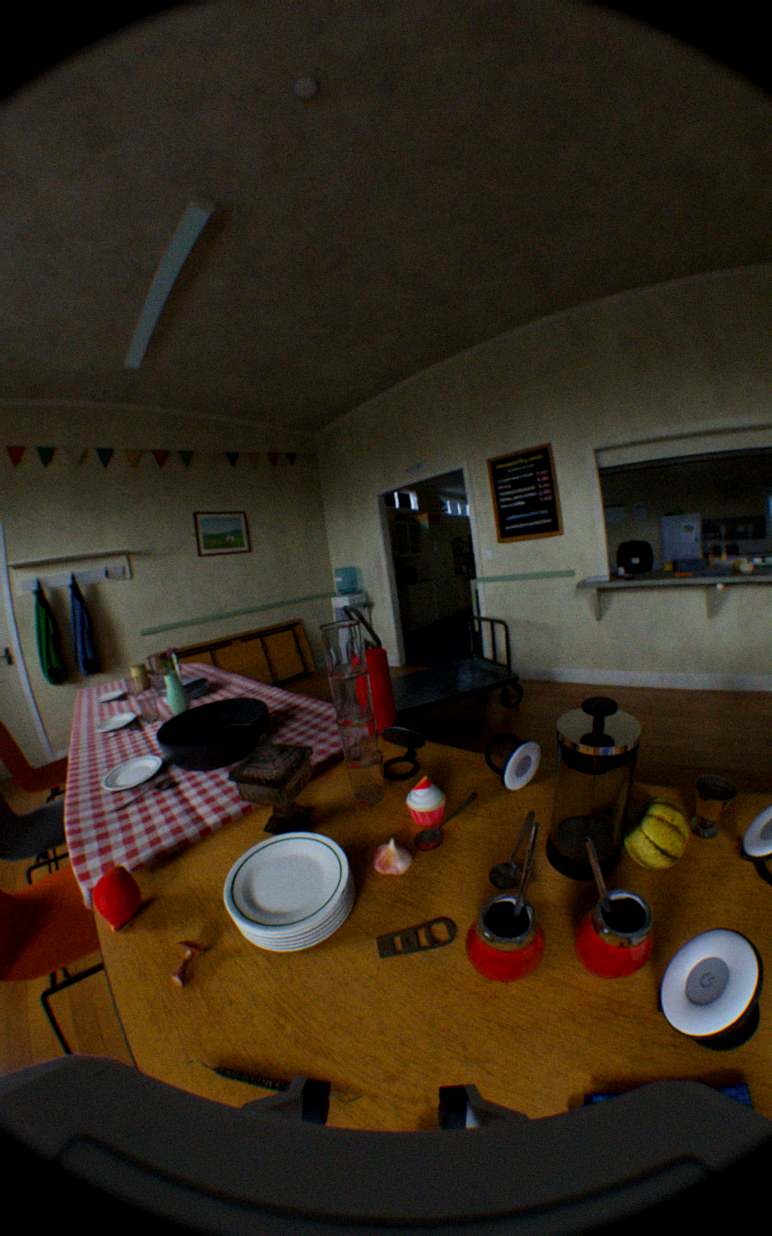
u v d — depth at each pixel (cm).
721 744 129.6
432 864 40.7
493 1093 11.3
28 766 106.5
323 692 333.5
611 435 203.6
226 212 90.9
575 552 243.9
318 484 420.2
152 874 38.0
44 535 189.4
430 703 204.7
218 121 43.3
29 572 180.1
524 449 249.7
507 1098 10.7
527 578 273.1
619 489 509.4
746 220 60.9
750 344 117.3
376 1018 19.8
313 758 72.5
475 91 41.3
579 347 199.0
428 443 309.1
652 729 165.8
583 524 235.2
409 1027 18.7
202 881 38.1
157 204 72.0
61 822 77.5
